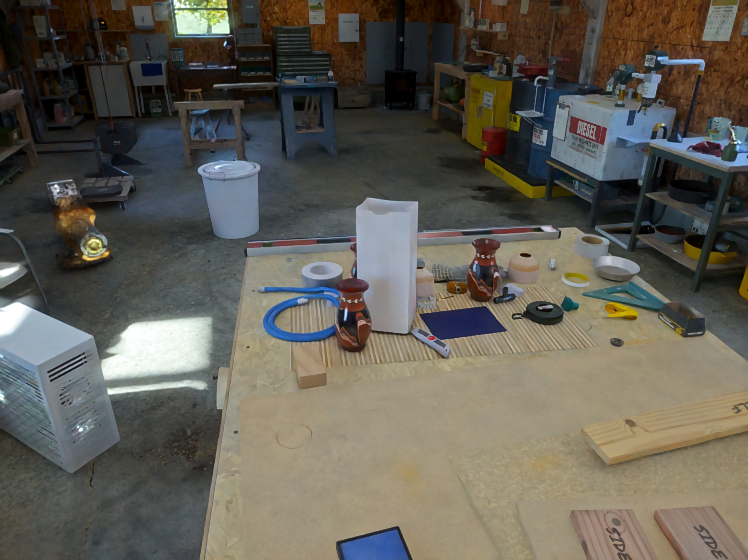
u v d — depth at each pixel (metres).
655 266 4.217
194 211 5.304
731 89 4.234
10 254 4.399
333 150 7.118
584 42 5.982
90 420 2.371
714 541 0.885
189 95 9.384
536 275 1.817
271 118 9.518
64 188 4.186
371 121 9.293
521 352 1.462
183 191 5.861
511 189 5.941
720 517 0.927
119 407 2.745
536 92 5.593
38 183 6.110
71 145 7.718
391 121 9.296
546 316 1.578
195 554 2.017
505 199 5.640
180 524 2.132
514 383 1.325
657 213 4.971
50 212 5.273
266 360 1.430
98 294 3.802
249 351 1.466
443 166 6.765
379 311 1.516
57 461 2.381
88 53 9.136
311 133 7.013
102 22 9.285
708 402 1.161
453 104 8.737
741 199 3.749
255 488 1.039
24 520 2.147
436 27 10.323
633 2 5.188
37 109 8.480
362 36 10.371
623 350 1.452
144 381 2.933
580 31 6.033
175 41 9.765
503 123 6.979
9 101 6.039
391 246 1.437
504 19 7.726
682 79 4.696
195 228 4.908
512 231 2.154
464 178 6.307
